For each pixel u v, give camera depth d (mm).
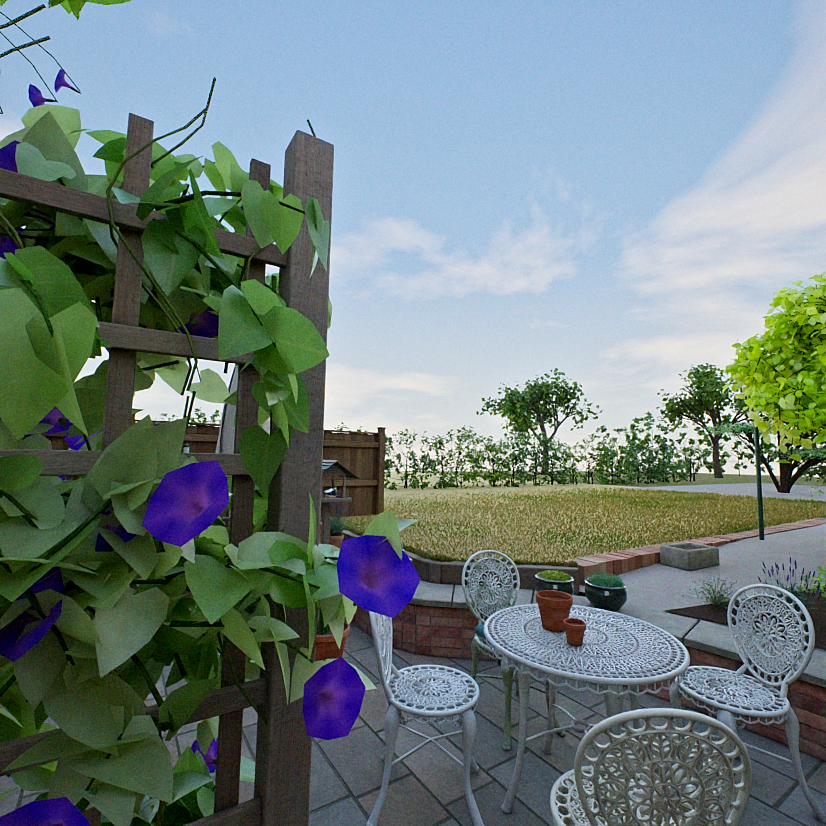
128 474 423
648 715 1027
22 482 347
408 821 1768
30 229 619
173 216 522
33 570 331
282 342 464
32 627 357
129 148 563
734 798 1923
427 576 3757
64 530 356
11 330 302
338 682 557
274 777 580
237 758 585
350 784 1962
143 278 640
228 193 487
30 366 306
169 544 399
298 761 598
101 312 657
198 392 909
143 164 570
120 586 393
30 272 342
